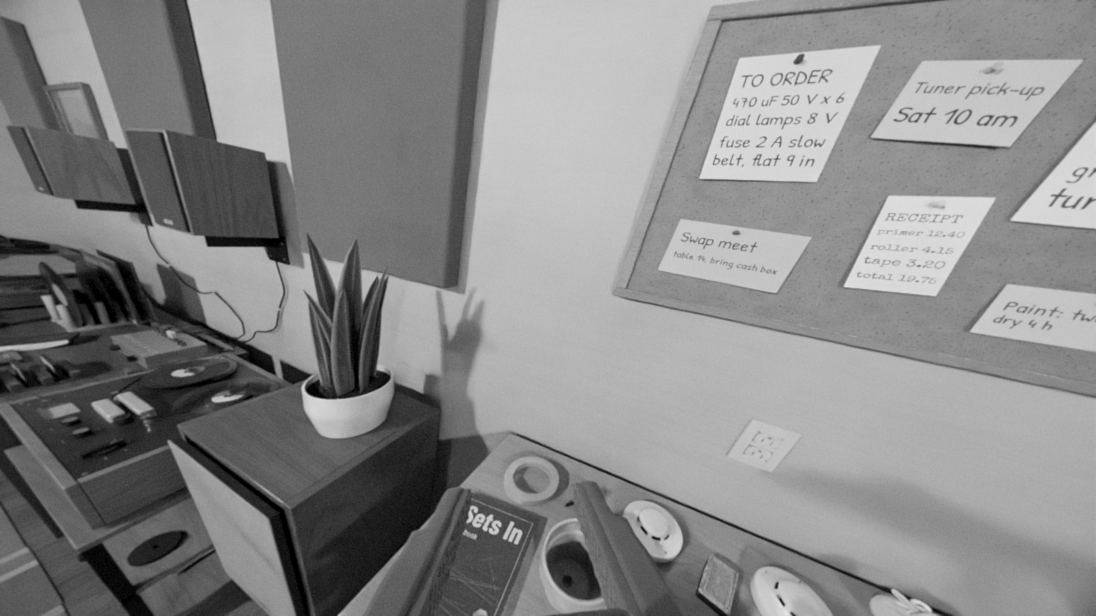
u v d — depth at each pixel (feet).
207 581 2.523
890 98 1.005
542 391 2.059
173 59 2.348
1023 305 1.019
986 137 0.937
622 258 1.564
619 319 1.673
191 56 2.401
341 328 1.535
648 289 1.521
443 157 1.641
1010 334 1.049
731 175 1.228
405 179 1.792
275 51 2.092
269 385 2.659
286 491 1.447
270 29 2.050
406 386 2.679
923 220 1.054
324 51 1.744
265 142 2.435
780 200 1.203
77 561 2.722
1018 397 1.128
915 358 1.172
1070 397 1.074
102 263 3.315
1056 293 0.984
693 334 1.537
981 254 1.030
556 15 1.351
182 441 1.696
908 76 0.976
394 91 1.638
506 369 2.131
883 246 1.111
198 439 1.666
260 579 1.828
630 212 1.480
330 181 2.056
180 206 2.037
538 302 1.853
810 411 1.427
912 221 1.065
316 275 1.589
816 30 1.025
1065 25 0.836
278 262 2.903
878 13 0.961
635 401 1.791
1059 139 0.897
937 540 1.379
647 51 1.259
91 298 3.581
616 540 0.311
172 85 2.460
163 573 2.096
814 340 1.334
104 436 1.924
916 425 1.279
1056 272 0.976
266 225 2.466
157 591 2.420
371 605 0.233
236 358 2.991
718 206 1.293
